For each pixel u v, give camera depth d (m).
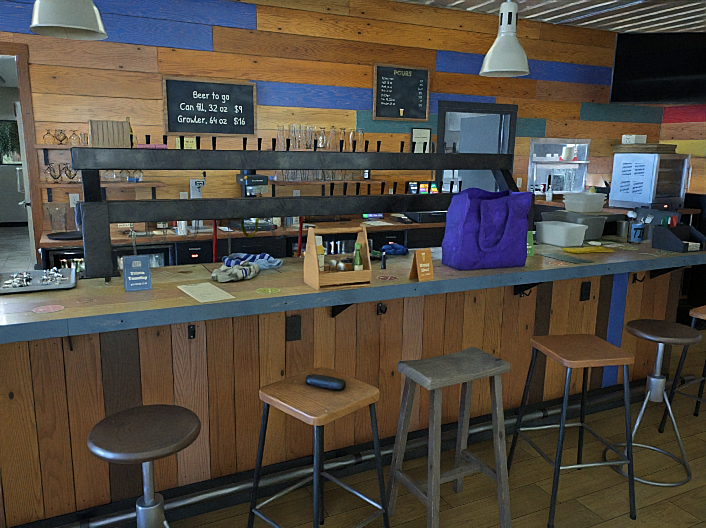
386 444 2.965
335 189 5.874
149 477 1.822
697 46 6.418
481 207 2.804
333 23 5.537
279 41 5.343
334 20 5.535
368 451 2.702
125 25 4.766
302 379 2.181
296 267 2.829
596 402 3.324
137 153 2.755
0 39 4.420
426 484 2.420
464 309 3.029
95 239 2.524
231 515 2.576
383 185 3.408
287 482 2.746
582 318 3.441
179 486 2.513
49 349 2.179
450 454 3.117
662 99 6.552
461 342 3.062
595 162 7.403
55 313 1.994
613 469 2.996
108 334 2.263
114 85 4.813
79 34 2.402
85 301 2.152
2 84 10.600
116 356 2.292
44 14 2.151
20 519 2.253
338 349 2.736
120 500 2.412
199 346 2.432
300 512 2.602
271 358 2.592
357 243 2.445
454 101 6.290
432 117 6.217
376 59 5.802
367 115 5.875
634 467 3.027
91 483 2.346
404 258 3.109
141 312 2.037
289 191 5.661
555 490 2.499
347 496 2.726
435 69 6.121
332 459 2.628
